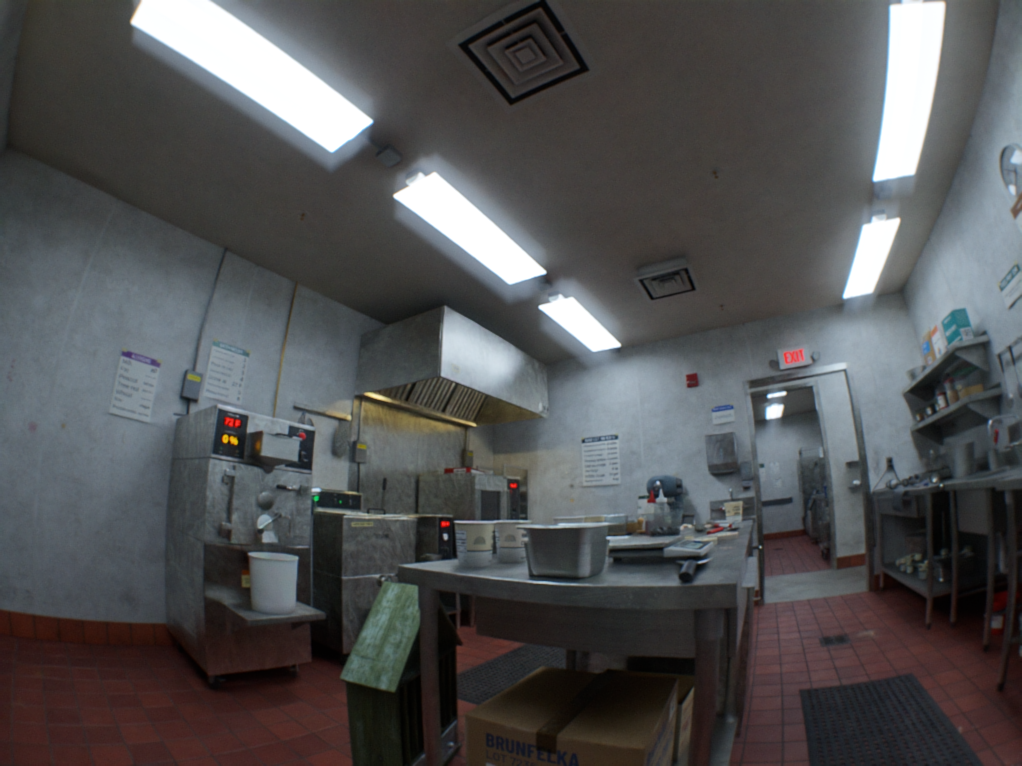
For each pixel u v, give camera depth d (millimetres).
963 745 475
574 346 4602
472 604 3334
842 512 3948
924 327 2677
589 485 4414
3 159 1127
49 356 1509
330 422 3297
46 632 1111
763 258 2843
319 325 3355
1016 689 518
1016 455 1315
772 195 2181
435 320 3233
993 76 825
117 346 1912
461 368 3261
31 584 1139
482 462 4974
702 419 3966
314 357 3266
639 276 3020
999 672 630
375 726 984
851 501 3919
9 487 1175
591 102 1704
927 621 1482
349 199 2318
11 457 1220
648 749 607
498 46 1358
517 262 2924
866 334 3213
